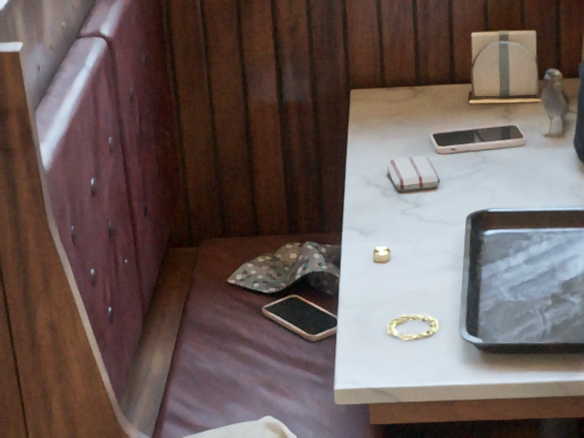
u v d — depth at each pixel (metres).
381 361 2.103
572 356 2.079
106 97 2.387
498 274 2.299
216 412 2.554
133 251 2.555
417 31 3.020
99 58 2.362
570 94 2.942
